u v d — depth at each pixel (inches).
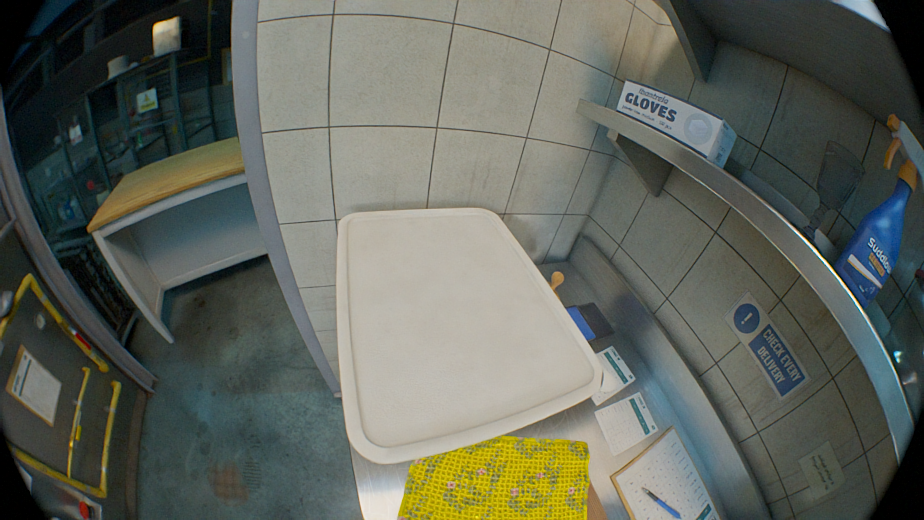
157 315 35.35
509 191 24.66
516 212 26.65
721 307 15.11
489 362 11.85
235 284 57.79
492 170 22.63
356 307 12.91
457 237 18.81
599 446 15.35
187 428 28.38
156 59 32.64
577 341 13.16
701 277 17.05
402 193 21.62
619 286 24.98
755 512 5.77
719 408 13.83
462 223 20.29
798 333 8.23
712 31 9.77
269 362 45.64
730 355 13.84
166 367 34.82
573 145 23.01
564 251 33.44
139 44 31.73
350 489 31.96
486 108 18.68
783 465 5.98
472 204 24.46
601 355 21.97
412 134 18.55
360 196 20.59
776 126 8.62
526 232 28.99
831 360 5.03
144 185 27.23
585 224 30.76
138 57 35.04
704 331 16.56
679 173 18.15
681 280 19.03
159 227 35.41
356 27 12.25
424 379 10.71
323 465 33.93
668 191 19.58
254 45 10.76
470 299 14.65
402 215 19.59
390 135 18.09
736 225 13.62
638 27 15.40
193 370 37.58
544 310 14.86
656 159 17.43
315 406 41.82
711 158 10.80
